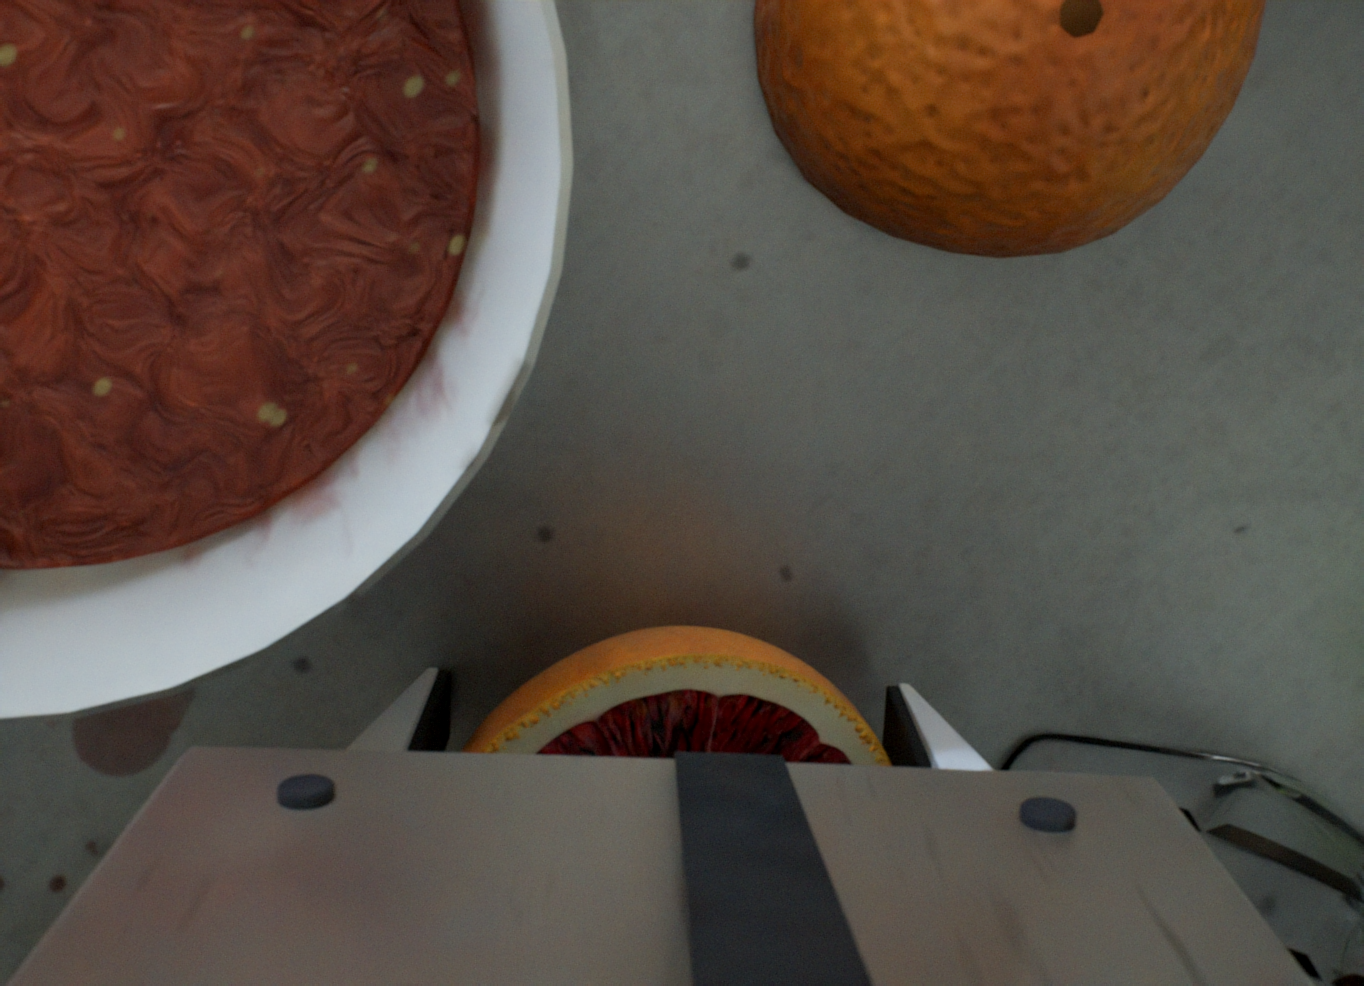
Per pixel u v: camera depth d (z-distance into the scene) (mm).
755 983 116
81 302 208
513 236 194
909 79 211
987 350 253
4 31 197
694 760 188
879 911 157
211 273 208
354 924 150
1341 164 250
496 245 200
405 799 177
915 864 167
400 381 215
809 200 243
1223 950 153
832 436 255
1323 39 244
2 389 210
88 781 260
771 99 233
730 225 243
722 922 129
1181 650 273
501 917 152
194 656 197
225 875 158
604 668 224
